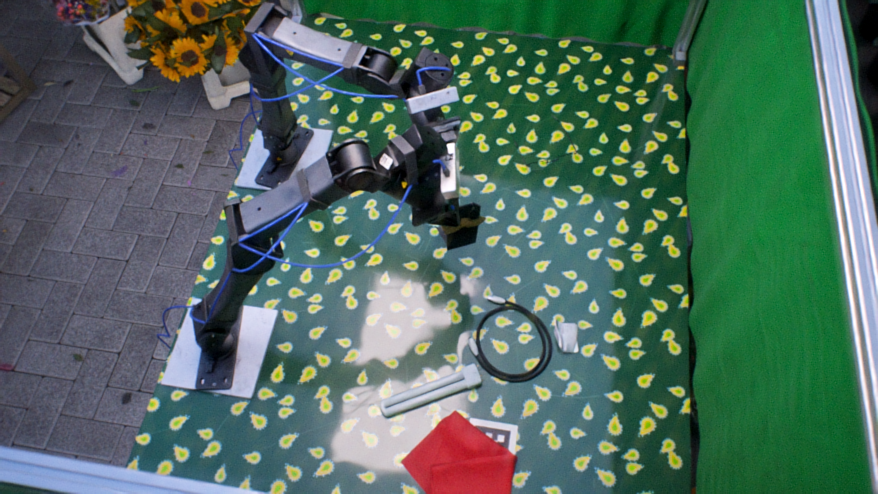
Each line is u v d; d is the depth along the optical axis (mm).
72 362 2203
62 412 2122
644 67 1789
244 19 2303
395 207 1596
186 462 1319
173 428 1353
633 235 1537
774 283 1012
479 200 1598
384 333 1439
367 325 1449
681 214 1561
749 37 1277
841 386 776
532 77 1785
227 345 1385
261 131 1544
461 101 1752
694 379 1354
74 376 2180
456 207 1163
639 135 1678
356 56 1247
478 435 1308
